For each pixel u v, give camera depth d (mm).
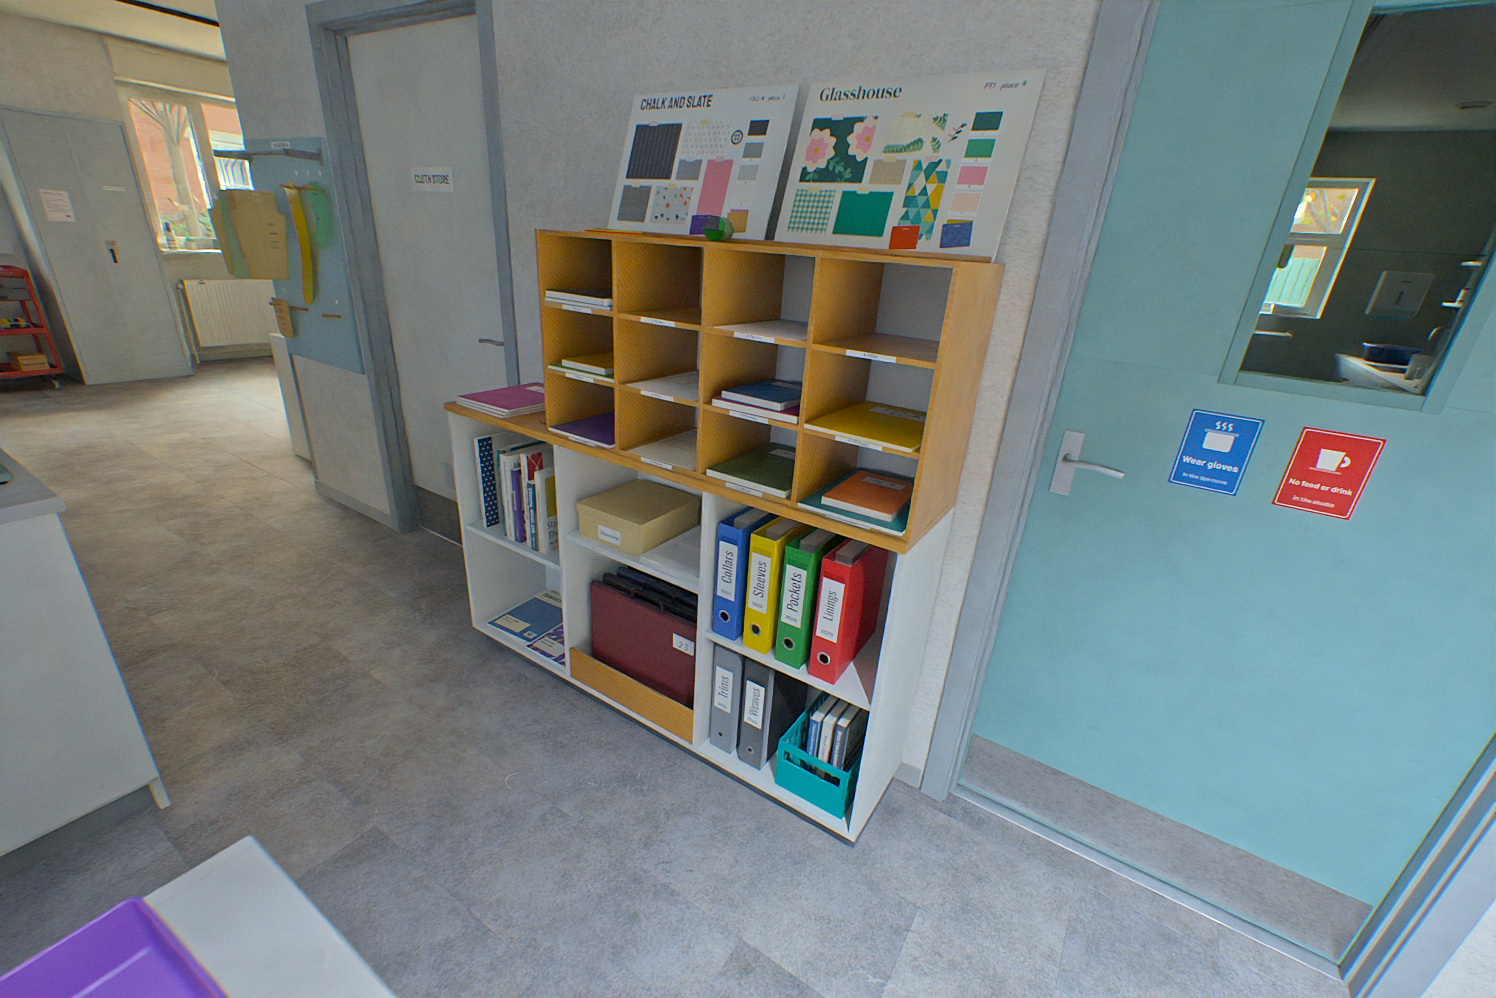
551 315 1651
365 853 1525
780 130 1450
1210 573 1345
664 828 1648
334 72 2361
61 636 1336
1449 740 1210
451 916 1401
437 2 1954
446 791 1706
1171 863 1573
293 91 2504
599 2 1649
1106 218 1263
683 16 1535
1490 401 1052
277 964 474
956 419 1306
